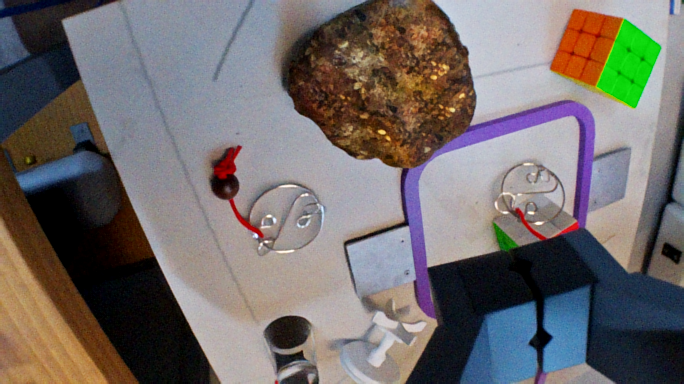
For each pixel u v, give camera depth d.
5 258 0.227
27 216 0.248
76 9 0.862
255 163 0.308
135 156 0.282
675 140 0.558
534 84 0.336
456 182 0.360
